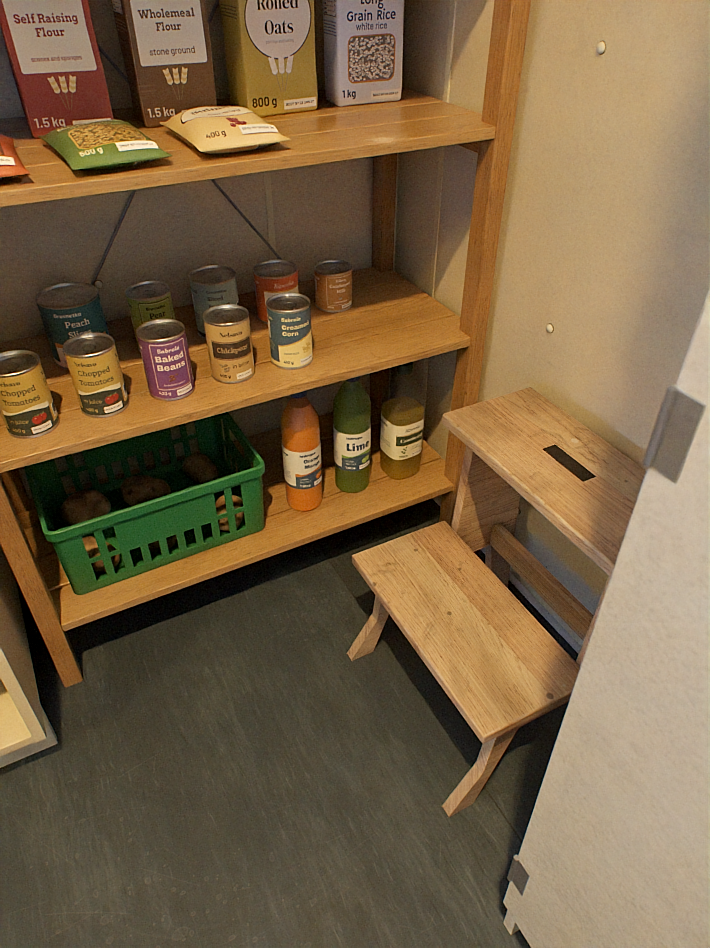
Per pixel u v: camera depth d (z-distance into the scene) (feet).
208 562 4.405
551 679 3.395
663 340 3.215
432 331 4.336
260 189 4.460
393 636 4.605
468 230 4.272
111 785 3.820
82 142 2.871
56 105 3.229
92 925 3.302
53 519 4.689
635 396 3.465
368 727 4.090
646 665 1.737
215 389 3.795
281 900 3.381
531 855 2.663
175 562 4.404
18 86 3.199
